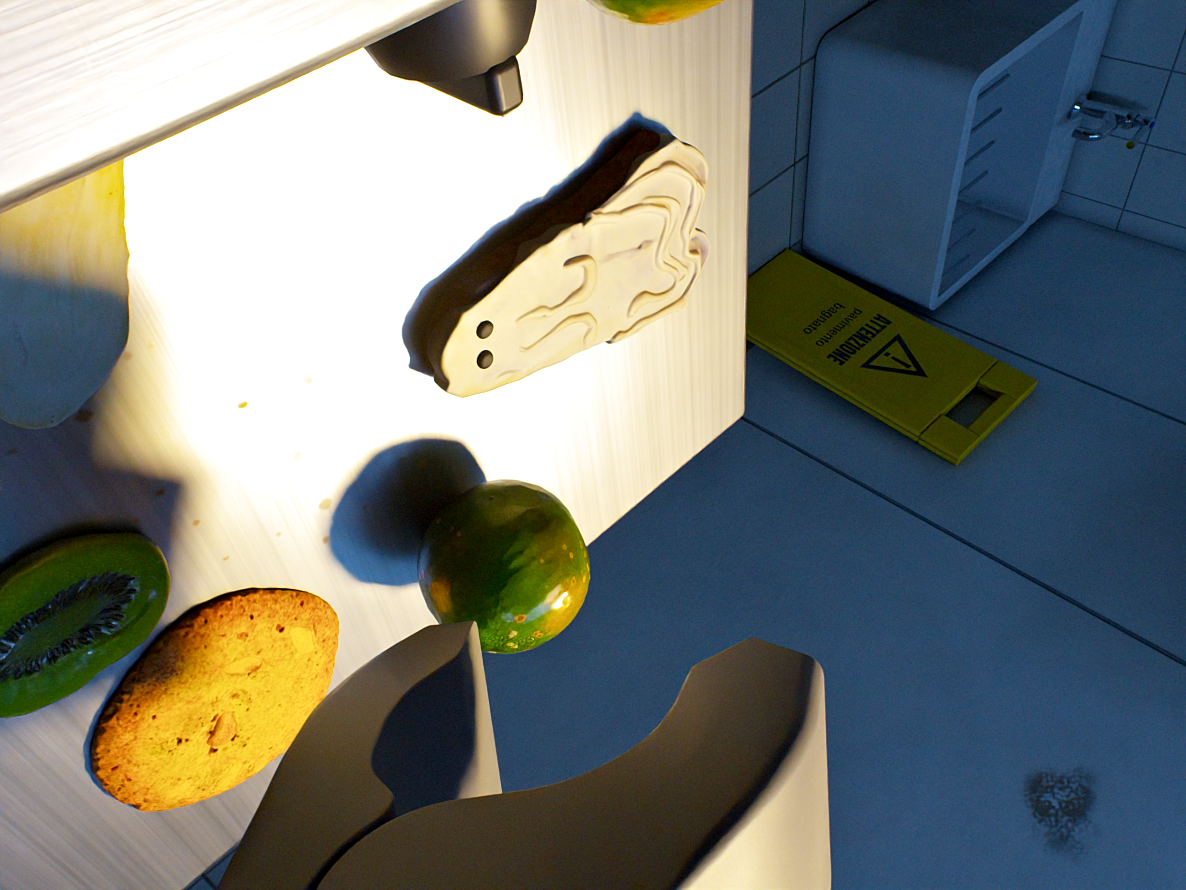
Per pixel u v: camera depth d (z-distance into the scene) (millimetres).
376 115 227
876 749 1446
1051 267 2146
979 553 1660
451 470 304
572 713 1539
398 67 156
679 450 397
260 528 261
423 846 157
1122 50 2000
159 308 213
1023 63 2004
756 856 160
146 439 225
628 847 152
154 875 297
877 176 1951
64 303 194
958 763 1420
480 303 263
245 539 259
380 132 230
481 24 150
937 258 1954
